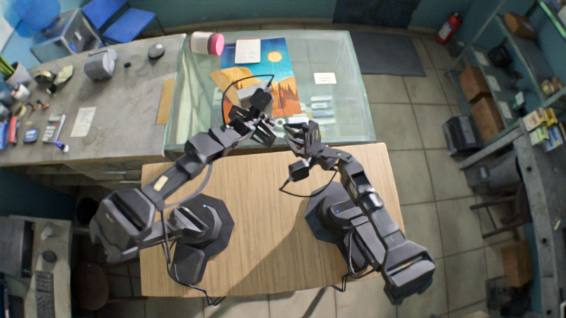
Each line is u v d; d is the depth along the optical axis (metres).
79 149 0.885
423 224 1.737
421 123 2.048
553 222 0.941
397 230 0.474
